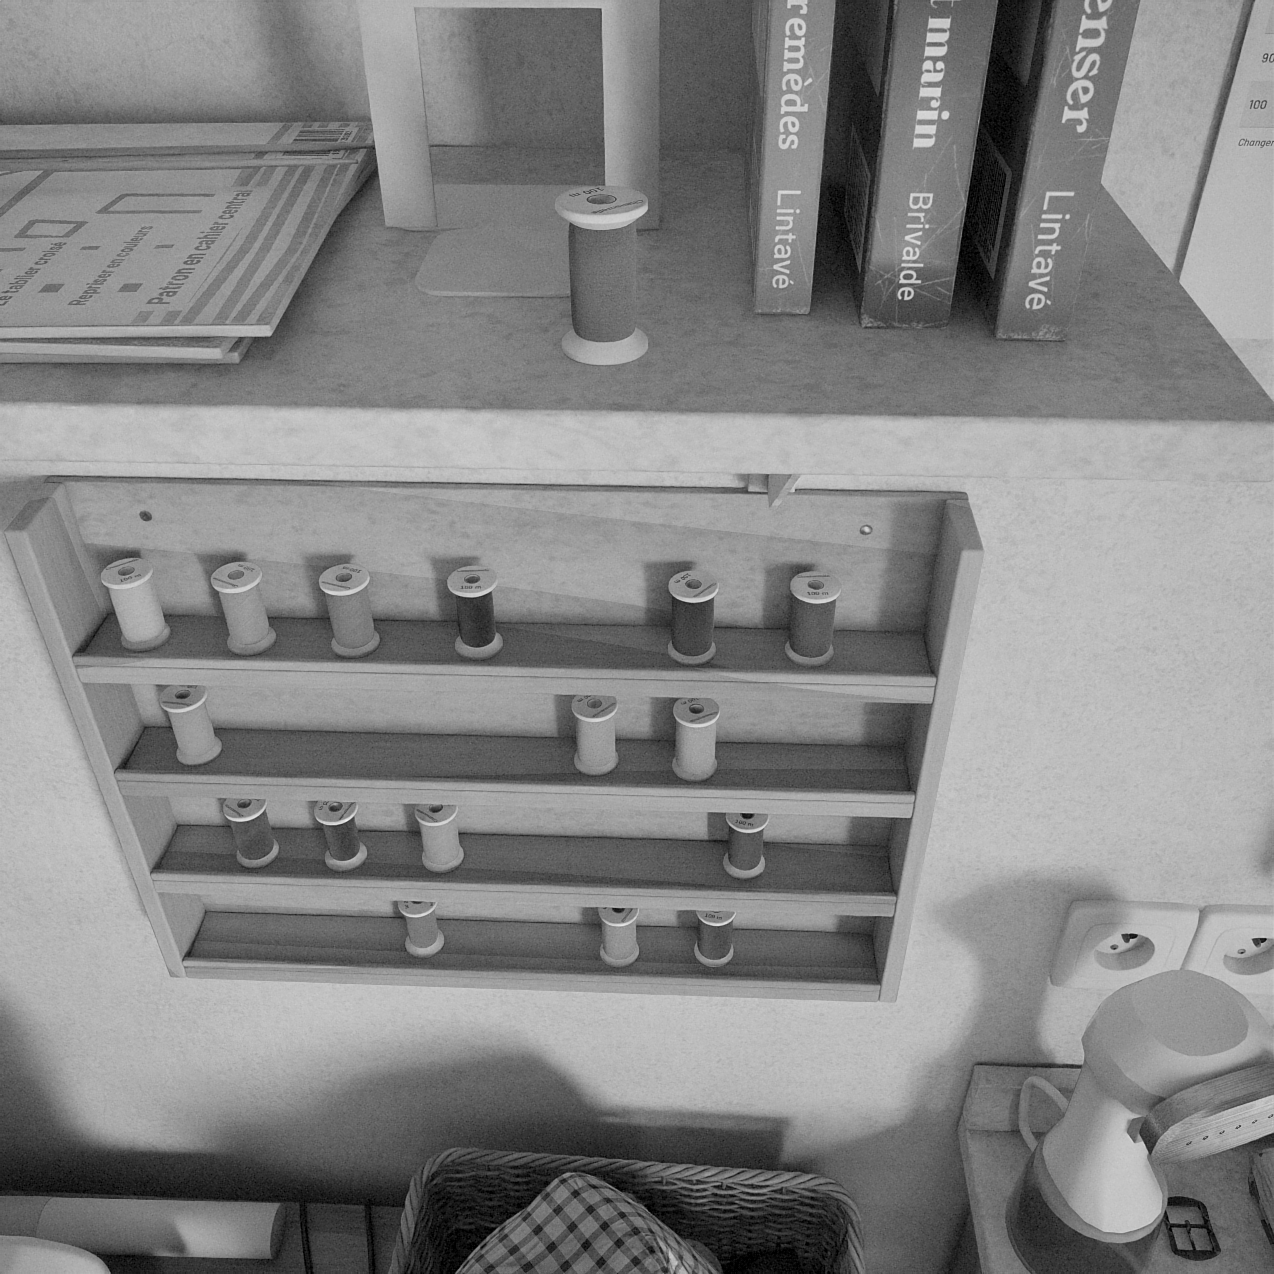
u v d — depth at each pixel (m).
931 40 0.331
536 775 0.715
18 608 0.710
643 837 0.790
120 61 0.527
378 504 0.647
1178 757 0.737
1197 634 0.682
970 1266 1.006
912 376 0.356
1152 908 0.810
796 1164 1.029
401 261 0.430
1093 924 0.817
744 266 0.424
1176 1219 0.892
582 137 0.537
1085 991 0.874
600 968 0.814
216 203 0.443
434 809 0.757
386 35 0.414
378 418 0.344
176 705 0.698
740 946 0.827
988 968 0.864
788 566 0.659
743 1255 0.982
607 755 0.709
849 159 0.417
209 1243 0.985
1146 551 0.651
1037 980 0.869
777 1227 0.959
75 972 0.916
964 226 0.419
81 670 0.663
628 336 0.364
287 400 0.347
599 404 0.343
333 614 0.652
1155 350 0.369
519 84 0.525
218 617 0.695
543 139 0.538
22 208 0.440
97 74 0.530
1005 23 0.369
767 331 0.381
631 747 0.733
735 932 0.837
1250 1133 0.694
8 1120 1.045
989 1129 0.946
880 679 0.641
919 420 0.337
